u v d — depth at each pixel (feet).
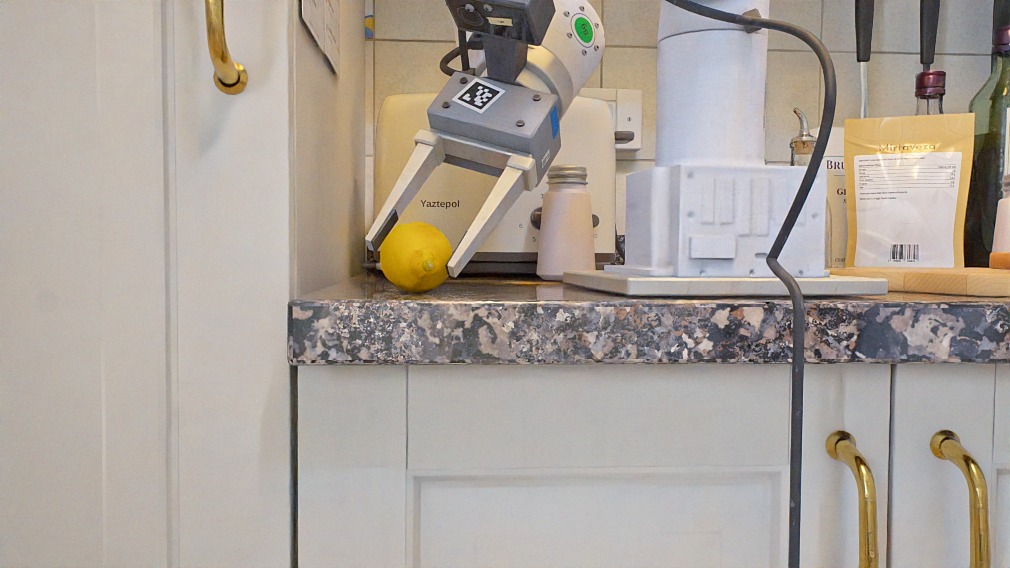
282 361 1.789
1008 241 2.774
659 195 1.914
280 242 1.777
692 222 1.851
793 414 1.626
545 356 1.702
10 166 1.730
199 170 1.756
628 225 2.095
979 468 1.807
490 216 1.915
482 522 1.853
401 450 1.819
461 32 2.151
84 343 1.758
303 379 1.794
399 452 1.819
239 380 1.784
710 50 1.979
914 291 2.123
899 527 1.919
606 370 1.848
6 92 1.722
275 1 1.753
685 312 1.721
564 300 1.709
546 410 1.841
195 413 1.779
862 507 1.770
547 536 1.859
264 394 1.789
